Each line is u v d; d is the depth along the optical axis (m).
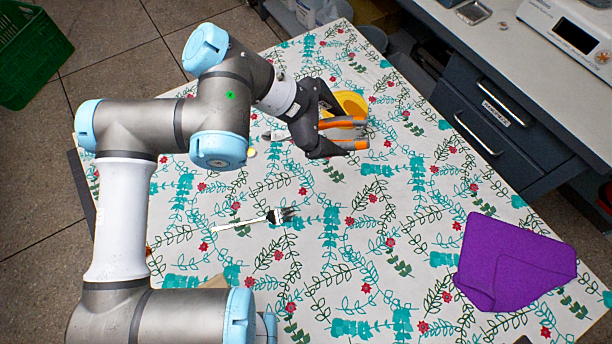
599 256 1.473
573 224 1.544
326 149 0.494
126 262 0.322
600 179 1.418
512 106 0.887
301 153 0.887
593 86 0.781
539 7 0.820
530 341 0.665
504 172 1.026
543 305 0.708
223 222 0.797
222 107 0.339
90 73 1.994
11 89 1.781
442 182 0.847
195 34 0.372
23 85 1.842
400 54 1.684
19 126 1.812
